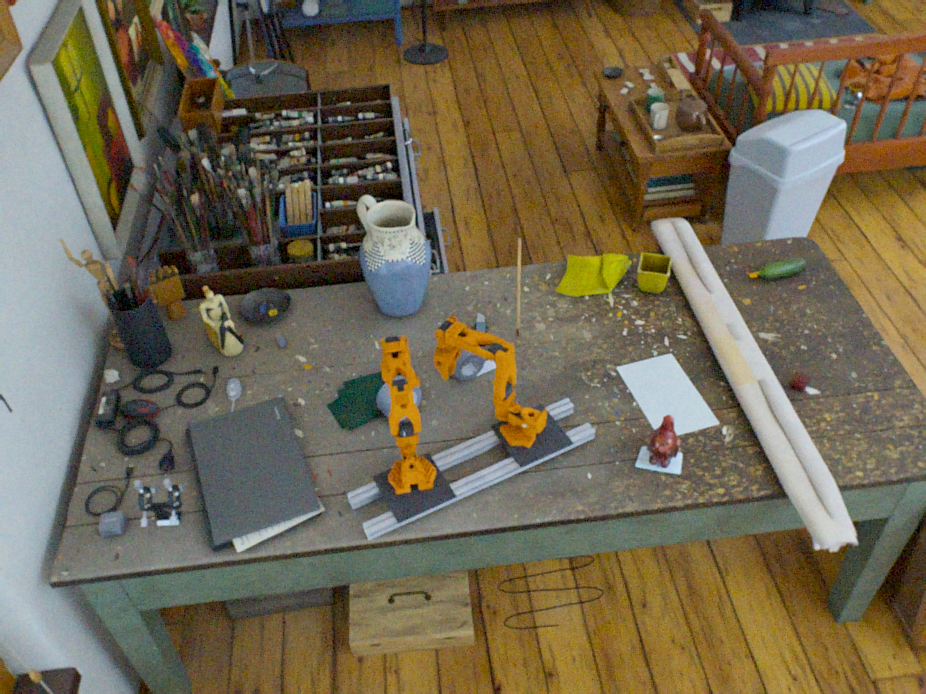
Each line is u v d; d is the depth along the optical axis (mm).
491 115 4726
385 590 2539
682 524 2020
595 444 2056
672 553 2691
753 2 5649
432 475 1944
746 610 2542
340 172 2878
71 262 2275
